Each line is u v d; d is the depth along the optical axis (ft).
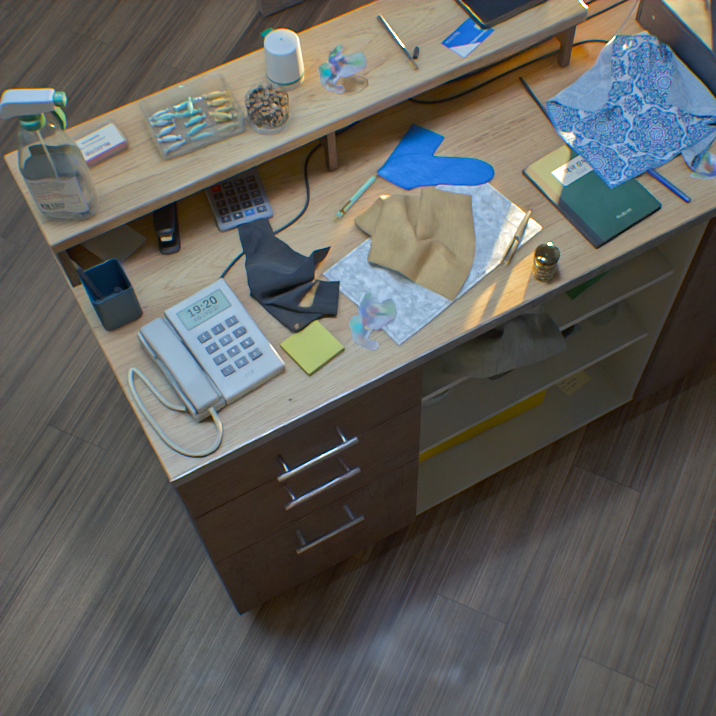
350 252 6.247
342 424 6.184
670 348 8.145
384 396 6.167
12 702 8.151
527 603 8.452
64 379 9.416
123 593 8.529
